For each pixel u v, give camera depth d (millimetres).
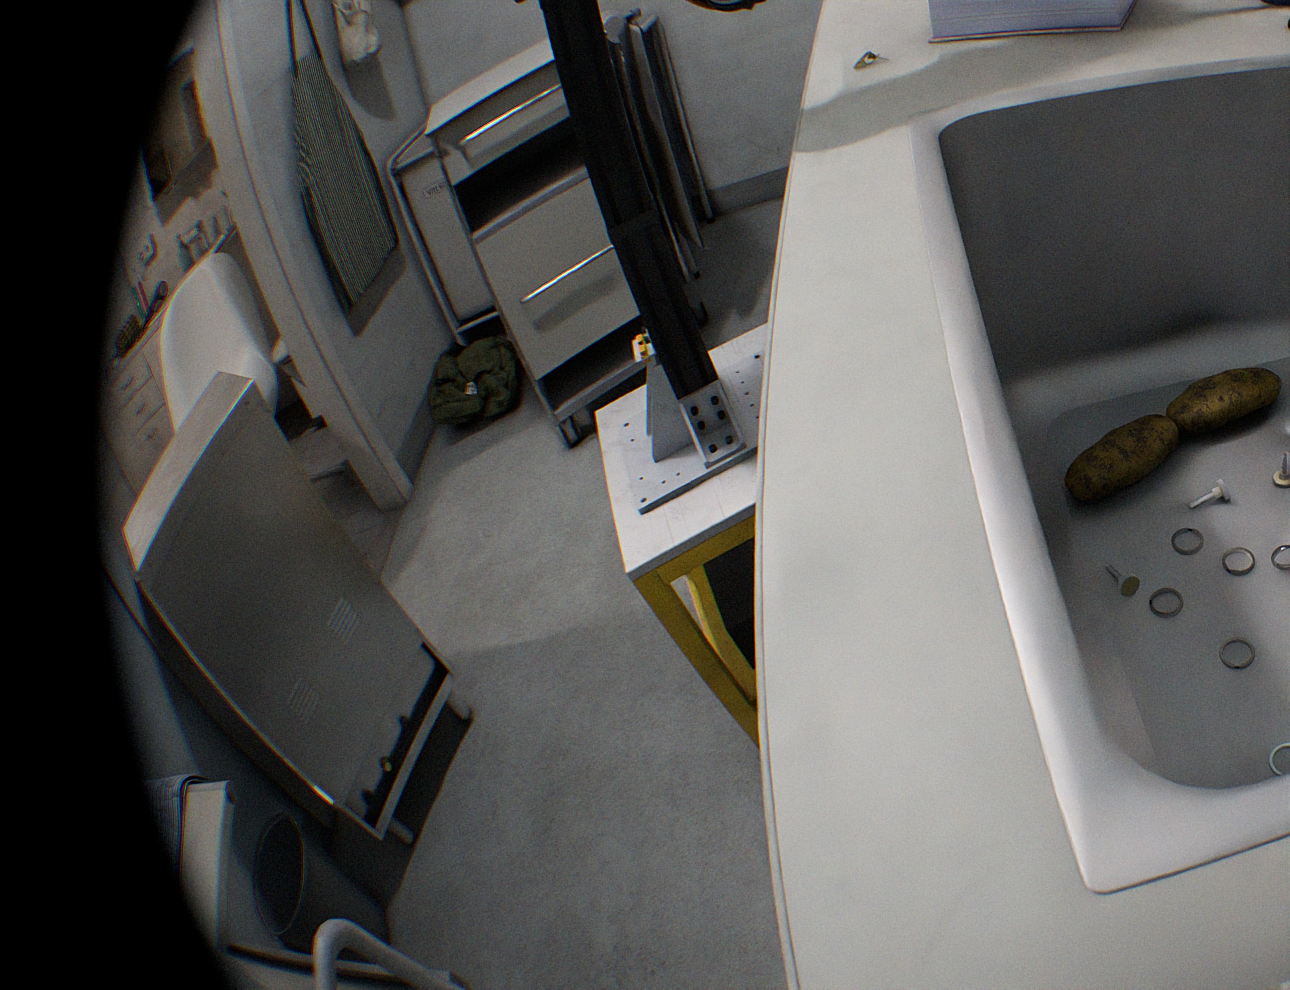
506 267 1367
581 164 1451
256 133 836
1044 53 656
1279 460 685
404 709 995
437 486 1618
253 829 633
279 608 690
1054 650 257
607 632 1337
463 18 1622
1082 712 242
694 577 1248
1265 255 737
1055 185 631
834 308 394
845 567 282
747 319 2031
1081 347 737
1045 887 205
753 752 1189
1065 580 598
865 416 337
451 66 1697
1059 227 656
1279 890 204
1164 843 213
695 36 2067
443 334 1882
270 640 661
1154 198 667
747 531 935
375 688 906
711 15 2047
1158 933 196
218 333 1032
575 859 1014
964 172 590
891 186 487
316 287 1192
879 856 209
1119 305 722
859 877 204
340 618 835
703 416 966
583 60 641
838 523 296
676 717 1223
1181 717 527
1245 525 638
